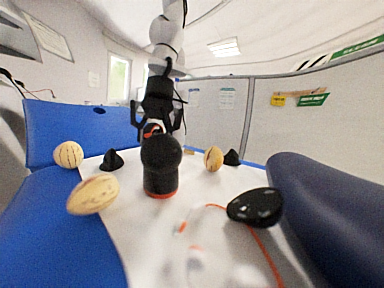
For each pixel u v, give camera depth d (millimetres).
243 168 444
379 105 849
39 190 231
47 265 131
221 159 376
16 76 1347
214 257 135
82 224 163
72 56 1575
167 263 125
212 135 1705
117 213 192
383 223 138
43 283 122
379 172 890
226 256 136
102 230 157
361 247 121
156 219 194
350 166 927
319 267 121
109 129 639
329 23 1687
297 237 142
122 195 243
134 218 188
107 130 622
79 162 313
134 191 266
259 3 1343
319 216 145
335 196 166
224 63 2929
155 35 263
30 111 510
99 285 114
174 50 263
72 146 291
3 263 141
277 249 152
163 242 150
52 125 470
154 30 257
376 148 875
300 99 970
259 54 2183
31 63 1390
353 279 112
